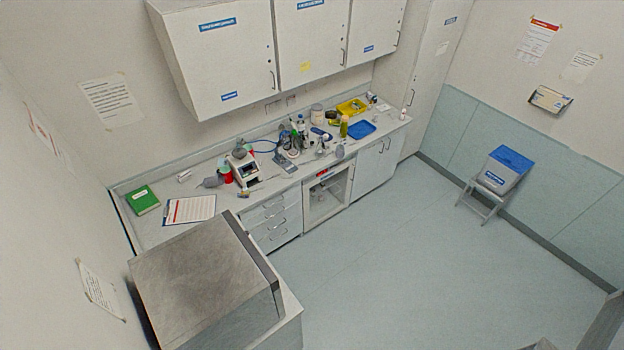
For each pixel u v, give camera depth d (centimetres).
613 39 186.7
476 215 312.8
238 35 156.3
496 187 272.3
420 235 293.9
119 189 194.7
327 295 251.1
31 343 50.9
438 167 349.4
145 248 174.4
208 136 215.3
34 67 134.5
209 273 116.4
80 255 91.8
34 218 76.7
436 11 216.6
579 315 247.8
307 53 191.3
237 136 230.2
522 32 223.1
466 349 227.5
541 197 269.4
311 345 225.4
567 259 276.0
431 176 348.3
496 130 273.9
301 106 255.0
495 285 262.4
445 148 329.5
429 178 346.0
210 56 154.0
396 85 268.7
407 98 268.1
